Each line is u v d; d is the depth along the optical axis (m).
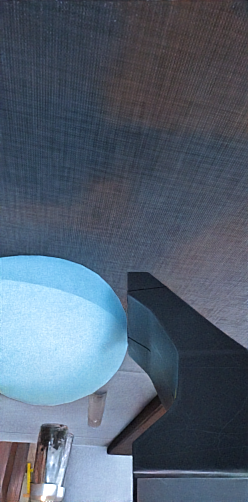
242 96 0.080
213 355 0.066
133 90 0.079
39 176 0.100
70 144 0.091
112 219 0.114
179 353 0.067
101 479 0.618
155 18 0.068
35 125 0.087
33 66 0.075
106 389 0.277
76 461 0.629
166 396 0.079
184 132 0.088
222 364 0.063
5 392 0.099
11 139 0.090
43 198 0.107
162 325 0.078
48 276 0.102
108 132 0.088
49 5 0.066
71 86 0.079
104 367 0.104
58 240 0.124
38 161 0.096
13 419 0.379
